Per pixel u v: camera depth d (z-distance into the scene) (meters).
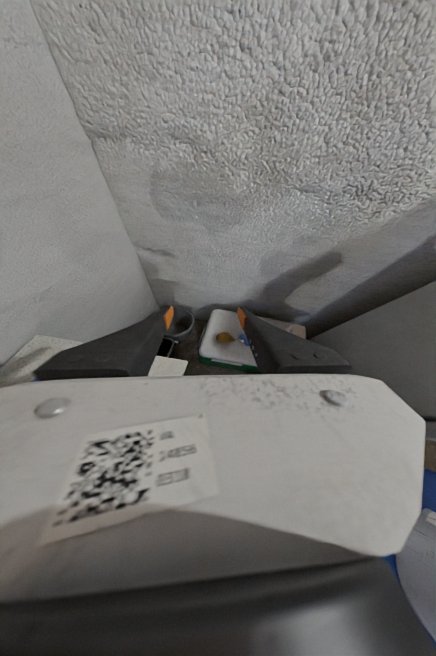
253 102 0.343
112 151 0.455
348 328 0.851
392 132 0.347
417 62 0.278
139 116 0.385
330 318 1.051
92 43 0.310
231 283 0.887
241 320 0.129
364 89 0.310
